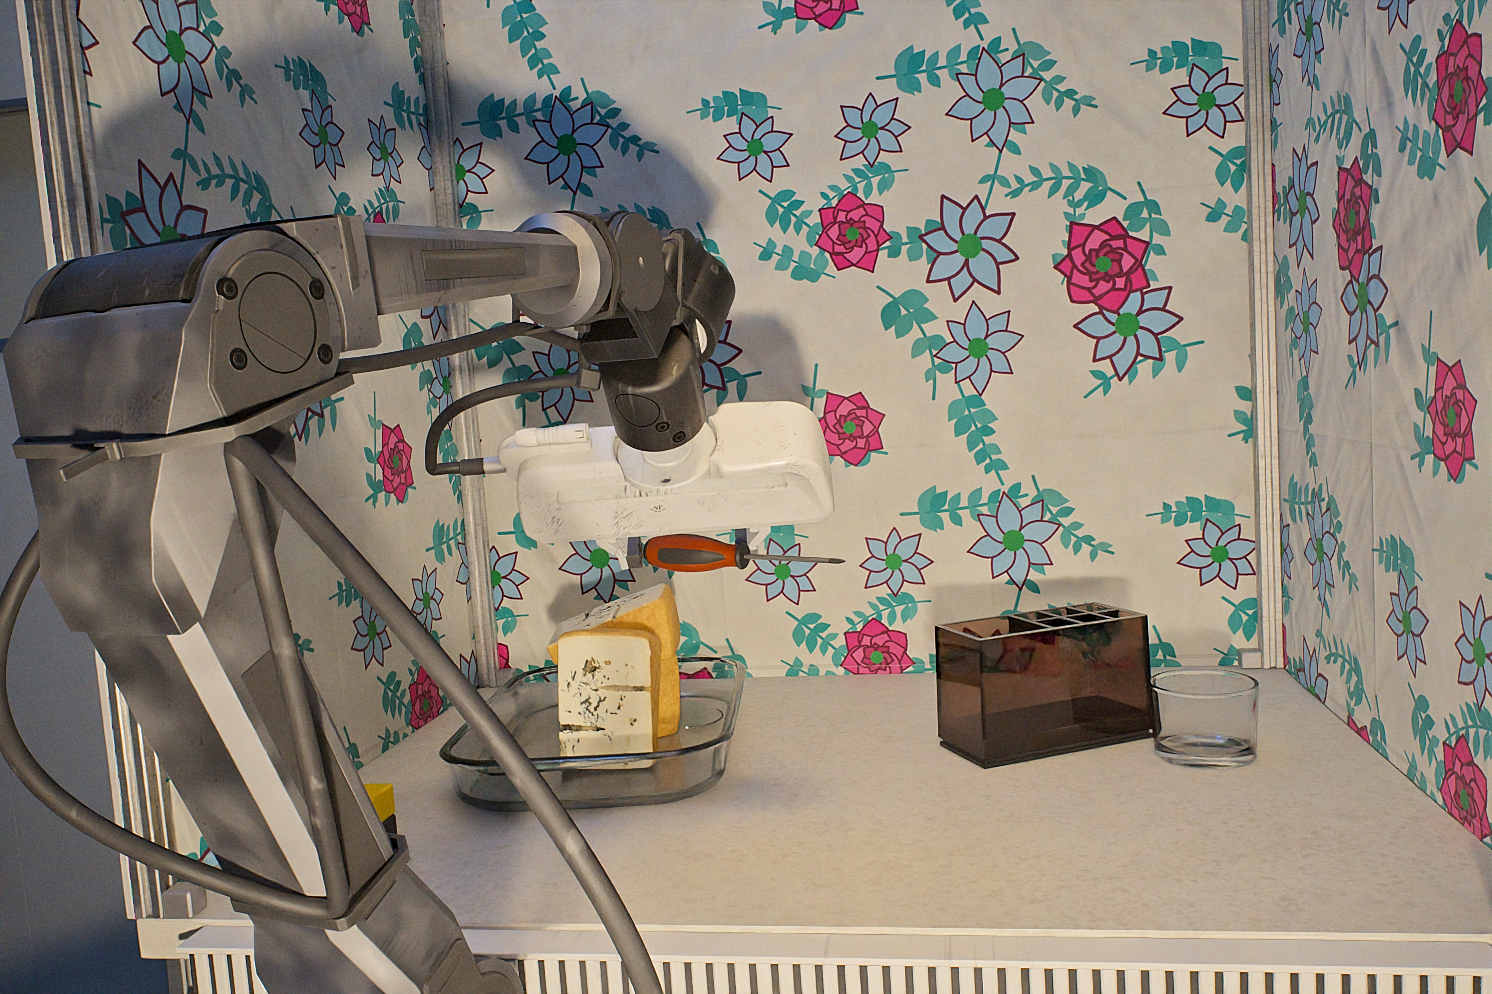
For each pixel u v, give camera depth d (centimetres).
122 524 35.9
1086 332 121.0
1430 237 78.5
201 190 88.1
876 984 66.2
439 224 129.1
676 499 74.7
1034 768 94.7
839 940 68.5
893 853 79.7
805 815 87.8
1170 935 66.2
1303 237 105.9
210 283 35.7
